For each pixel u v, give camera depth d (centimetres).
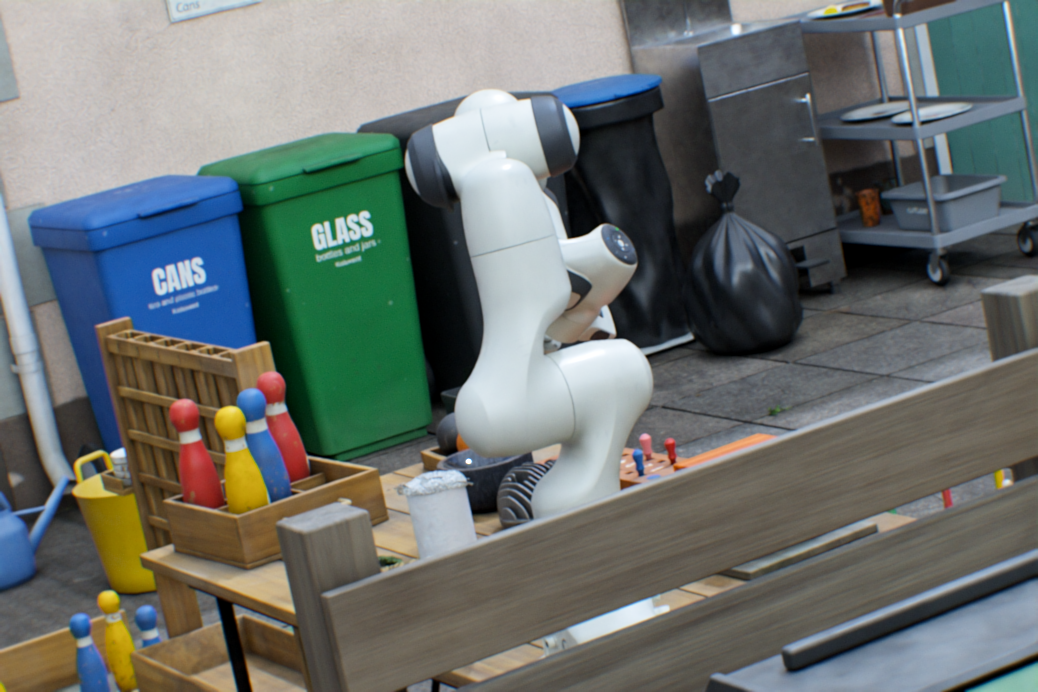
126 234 790.9
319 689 276.7
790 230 918.6
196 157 863.5
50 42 838.7
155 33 854.3
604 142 884.7
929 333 847.2
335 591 269.8
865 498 297.9
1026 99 1014.3
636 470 431.3
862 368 820.3
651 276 895.2
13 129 835.2
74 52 842.5
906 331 856.3
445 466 446.1
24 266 839.2
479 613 276.7
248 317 815.3
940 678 243.4
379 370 837.0
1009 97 920.4
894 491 299.7
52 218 807.6
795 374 829.8
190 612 557.7
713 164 906.7
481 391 347.2
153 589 733.9
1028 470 315.3
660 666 287.2
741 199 908.7
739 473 290.1
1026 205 927.9
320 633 272.6
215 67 864.3
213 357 499.4
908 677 245.2
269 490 449.6
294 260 819.4
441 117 842.1
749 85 907.3
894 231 935.6
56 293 825.7
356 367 833.3
